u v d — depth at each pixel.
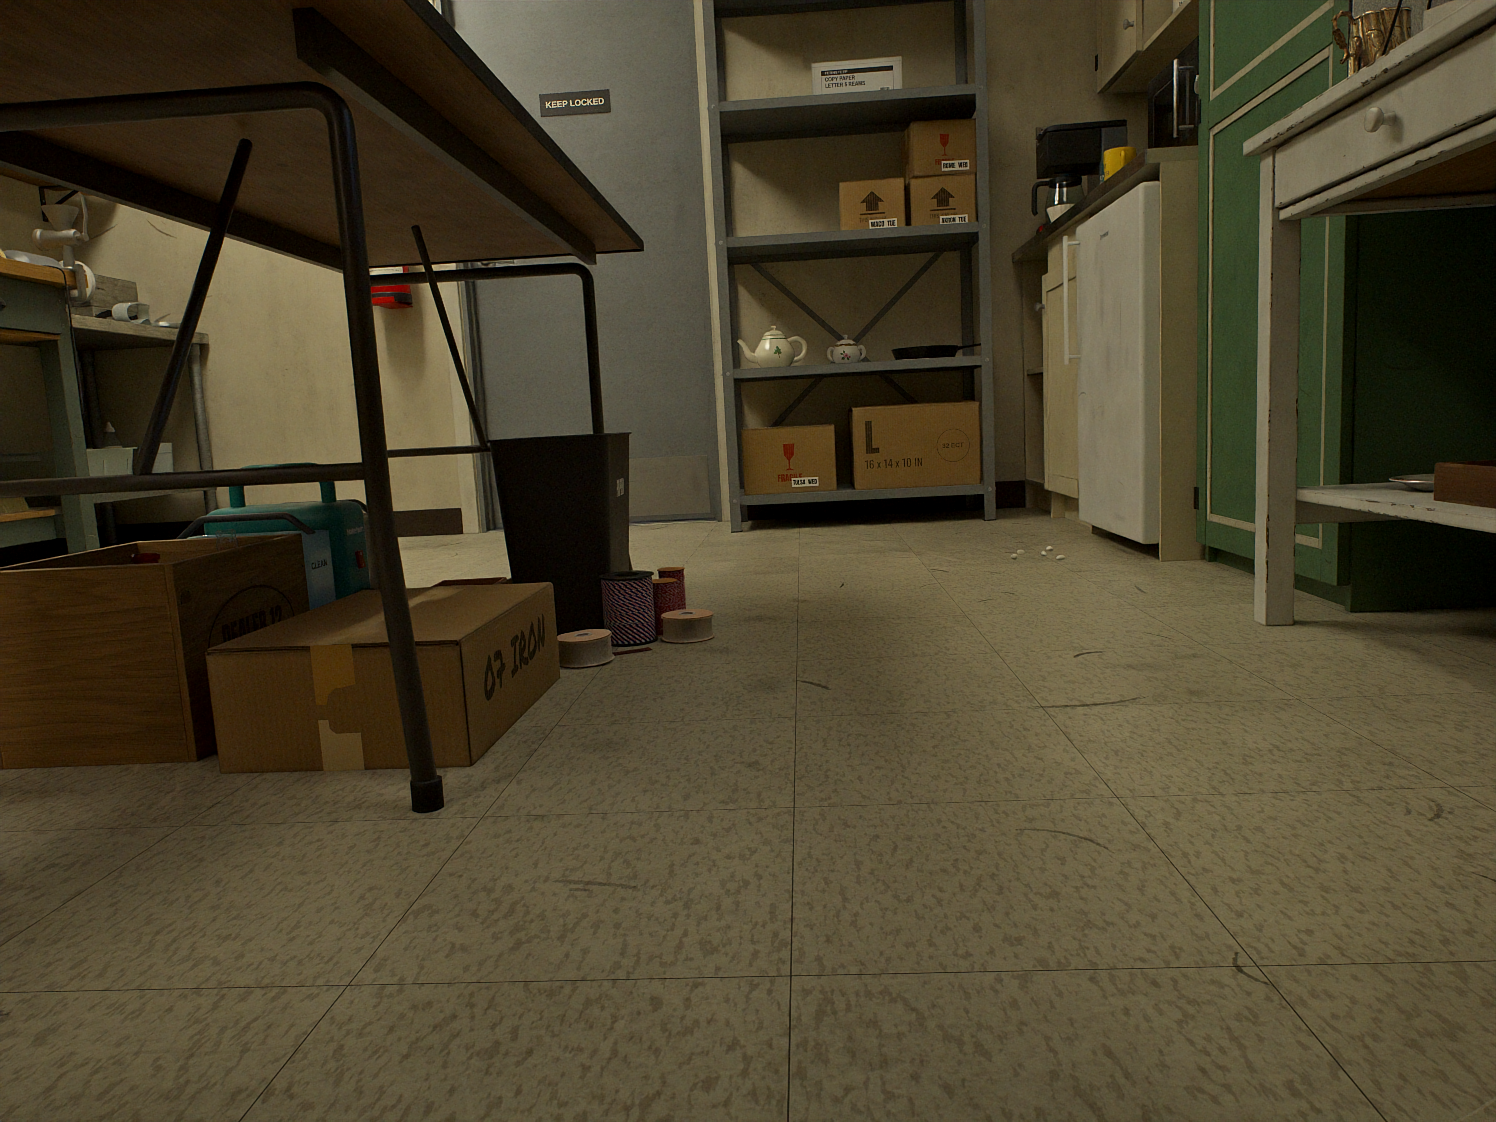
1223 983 0.661
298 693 1.174
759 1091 0.579
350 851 0.949
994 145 3.669
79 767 1.249
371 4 0.941
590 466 1.798
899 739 1.189
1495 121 1.085
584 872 0.877
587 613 1.850
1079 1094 0.562
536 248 2.239
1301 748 1.088
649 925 0.778
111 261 3.891
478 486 3.935
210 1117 0.582
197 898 0.867
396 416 3.914
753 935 0.755
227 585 1.331
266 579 1.431
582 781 1.104
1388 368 1.678
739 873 0.859
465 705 1.163
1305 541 1.839
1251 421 2.047
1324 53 1.700
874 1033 0.628
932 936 0.740
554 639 1.546
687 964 0.719
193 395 3.868
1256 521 1.682
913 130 3.376
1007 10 3.606
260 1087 0.607
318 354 3.898
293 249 1.923
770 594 2.221
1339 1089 0.555
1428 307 1.662
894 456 3.450
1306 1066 0.576
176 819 1.055
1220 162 2.139
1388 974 0.661
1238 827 0.898
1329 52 1.684
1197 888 0.791
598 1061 0.614
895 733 1.212
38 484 1.069
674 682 1.507
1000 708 1.290
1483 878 0.782
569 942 0.759
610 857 0.905
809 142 3.701
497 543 3.549
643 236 3.848
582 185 1.667
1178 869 0.824
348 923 0.807
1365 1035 0.600
